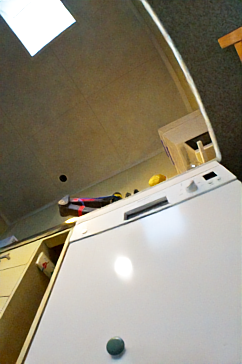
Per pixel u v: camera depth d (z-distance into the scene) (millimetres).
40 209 3625
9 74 2494
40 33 2541
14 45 2246
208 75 442
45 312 462
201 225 392
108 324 335
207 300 255
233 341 180
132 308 336
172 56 1676
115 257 494
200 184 502
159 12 390
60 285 526
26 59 2326
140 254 447
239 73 404
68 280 526
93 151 2809
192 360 196
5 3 2026
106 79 2234
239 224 320
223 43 320
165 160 2209
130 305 344
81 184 3152
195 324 237
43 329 413
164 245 421
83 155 2884
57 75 2360
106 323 340
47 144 2944
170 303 295
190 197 492
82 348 317
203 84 461
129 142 2592
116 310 353
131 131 2505
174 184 597
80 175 3072
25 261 865
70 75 2320
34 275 818
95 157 2849
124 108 2371
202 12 351
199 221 406
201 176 528
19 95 2635
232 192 398
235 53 379
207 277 287
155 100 2200
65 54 2182
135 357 250
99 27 1896
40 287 815
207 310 242
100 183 2921
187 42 413
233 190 401
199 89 473
